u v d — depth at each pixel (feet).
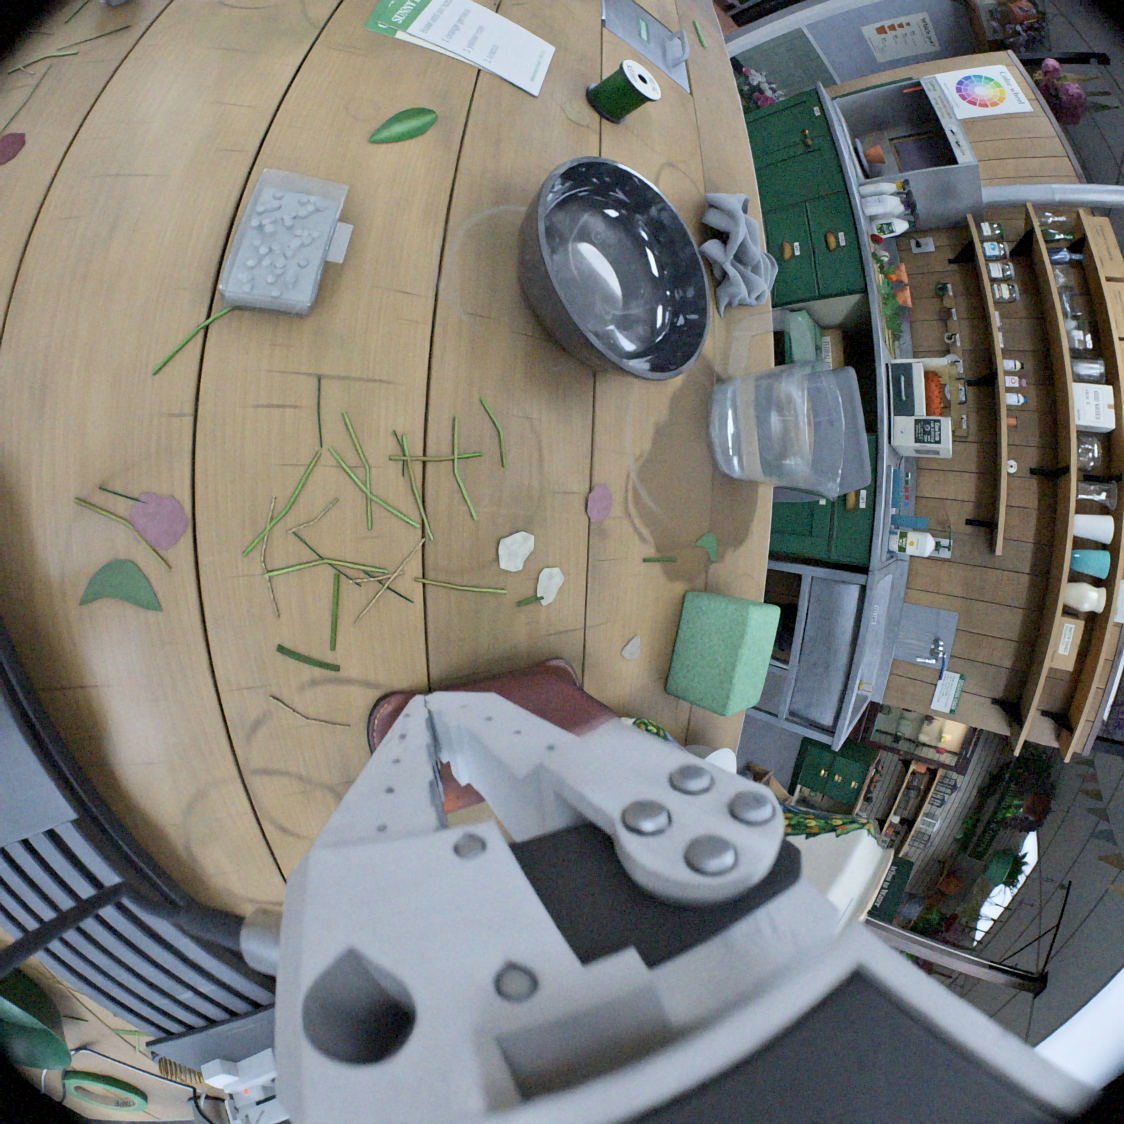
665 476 1.206
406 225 0.635
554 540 0.978
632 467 1.113
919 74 2.638
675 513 1.258
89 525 0.378
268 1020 0.405
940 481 4.687
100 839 0.301
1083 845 2.961
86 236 0.253
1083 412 2.444
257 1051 0.358
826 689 4.679
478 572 0.862
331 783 0.688
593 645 1.105
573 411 0.963
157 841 0.435
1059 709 3.112
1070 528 2.741
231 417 0.520
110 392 0.371
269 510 0.586
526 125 0.731
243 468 0.547
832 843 0.604
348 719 0.709
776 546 5.117
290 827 0.628
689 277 0.949
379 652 0.742
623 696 1.217
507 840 1.001
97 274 0.296
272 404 0.561
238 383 0.517
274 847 0.602
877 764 11.147
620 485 1.092
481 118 0.657
